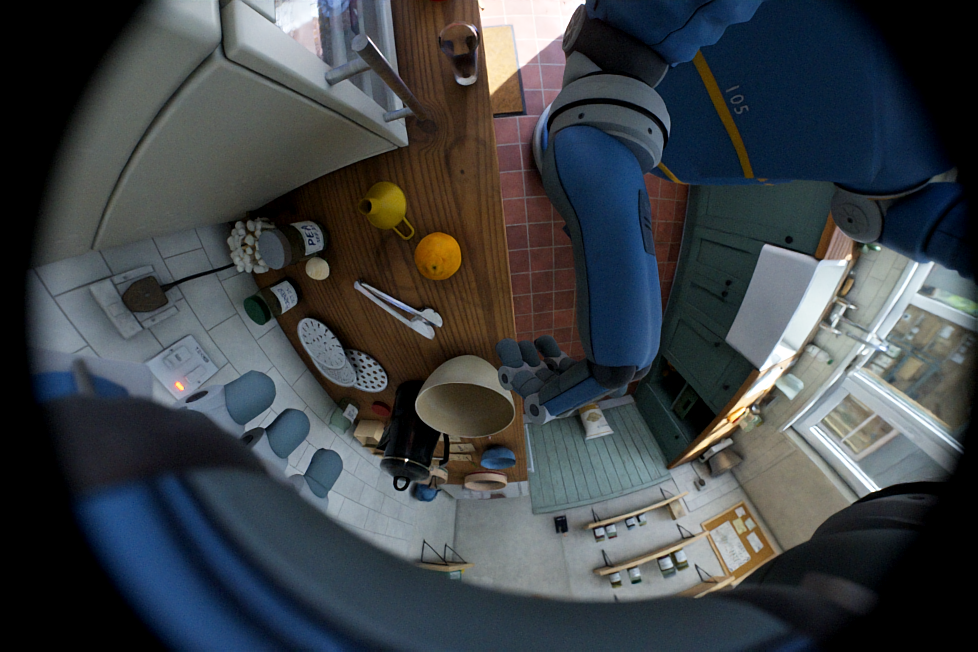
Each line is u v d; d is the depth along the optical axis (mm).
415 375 449
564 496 1263
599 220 96
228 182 110
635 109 77
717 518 783
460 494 1153
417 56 165
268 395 70
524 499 1291
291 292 298
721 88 158
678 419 1291
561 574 792
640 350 97
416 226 292
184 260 156
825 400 491
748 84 122
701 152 295
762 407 859
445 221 292
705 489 988
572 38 77
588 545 924
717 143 247
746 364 719
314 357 403
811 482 423
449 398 426
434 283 342
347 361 408
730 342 802
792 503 483
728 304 833
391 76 91
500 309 373
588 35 70
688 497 992
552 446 1671
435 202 277
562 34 580
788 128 119
